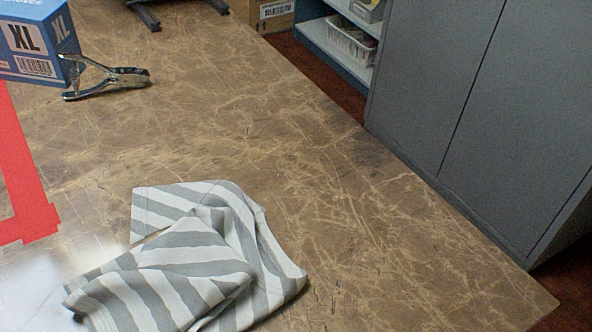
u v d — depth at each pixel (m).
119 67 0.753
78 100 0.740
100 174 0.627
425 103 1.508
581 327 1.286
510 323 0.498
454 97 1.393
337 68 2.124
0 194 0.595
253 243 0.544
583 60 1.032
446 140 1.483
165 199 0.598
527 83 1.169
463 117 1.389
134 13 0.953
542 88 1.139
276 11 2.302
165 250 0.514
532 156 1.229
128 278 0.476
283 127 0.715
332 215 0.594
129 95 0.755
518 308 0.511
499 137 1.301
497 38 1.199
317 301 0.507
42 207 0.582
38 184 0.609
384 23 1.546
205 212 0.547
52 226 0.562
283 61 0.848
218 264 0.506
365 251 0.557
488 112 1.304
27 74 0.752
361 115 1.921
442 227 0.588
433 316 0.500
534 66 1.138
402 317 0.498
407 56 1.505
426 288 0.524
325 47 2.151
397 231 0.580
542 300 0.520
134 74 0.750
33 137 0.674
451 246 0.568
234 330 0.468
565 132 1.127
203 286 0.466
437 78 1.426
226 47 0.874
